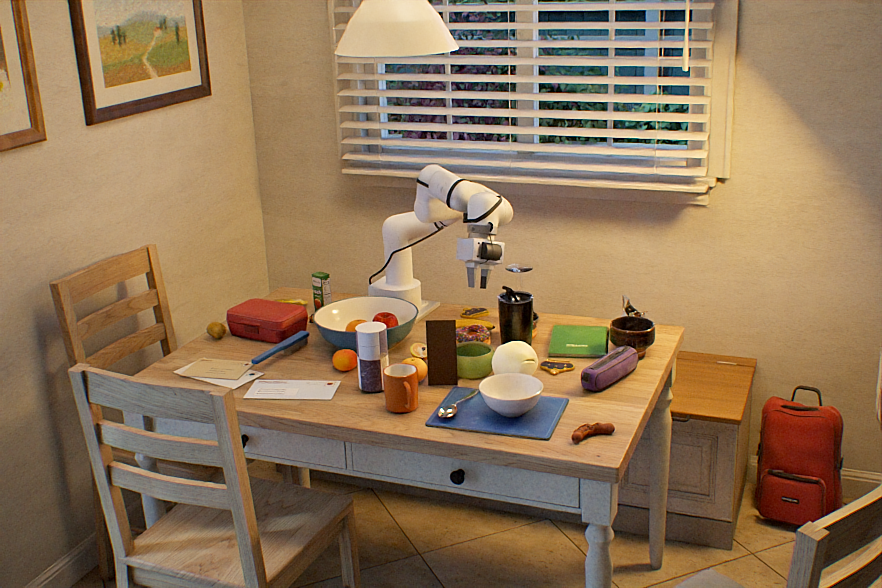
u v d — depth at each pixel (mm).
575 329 2831
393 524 3341
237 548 2414
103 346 3134
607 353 2669
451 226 3645
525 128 3349
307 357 2731
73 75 2916
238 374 2621
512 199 3528
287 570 2374
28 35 2717
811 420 3161
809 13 3007
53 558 3007
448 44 2394
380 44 2328
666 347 2716
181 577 2335
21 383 2830
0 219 2709
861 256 3165
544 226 3516
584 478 2146
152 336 3144
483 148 3384
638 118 3175
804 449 3183
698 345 3446
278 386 2548
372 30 2341
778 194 3198
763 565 3057
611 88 3347
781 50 3066
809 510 3162
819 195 3155
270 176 3856
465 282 3693
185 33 3368
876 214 3111
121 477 2295
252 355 2758
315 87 3672
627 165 3270
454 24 3329
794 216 3201
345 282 3879
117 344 3019
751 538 3196
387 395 2383
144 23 3171
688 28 3030
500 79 3303
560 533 3258
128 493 3308
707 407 3045
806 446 3178
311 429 2369
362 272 3838
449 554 3166
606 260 3472
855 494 3391
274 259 3965
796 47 3049
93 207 3040
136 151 3201
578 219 3463
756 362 3363
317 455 2434
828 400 3342
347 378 2590
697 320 3420
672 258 3386
